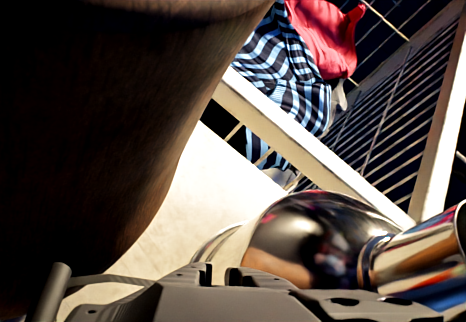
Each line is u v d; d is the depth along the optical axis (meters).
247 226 0.221
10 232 0.111
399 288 0.173
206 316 0.074
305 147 0.337
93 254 0.139
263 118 0.335
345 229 0.203
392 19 2.300
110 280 0.104
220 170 0.289
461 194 1.857
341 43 0.680
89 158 0.096
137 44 0.072
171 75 0.084
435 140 0.435
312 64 0.574
